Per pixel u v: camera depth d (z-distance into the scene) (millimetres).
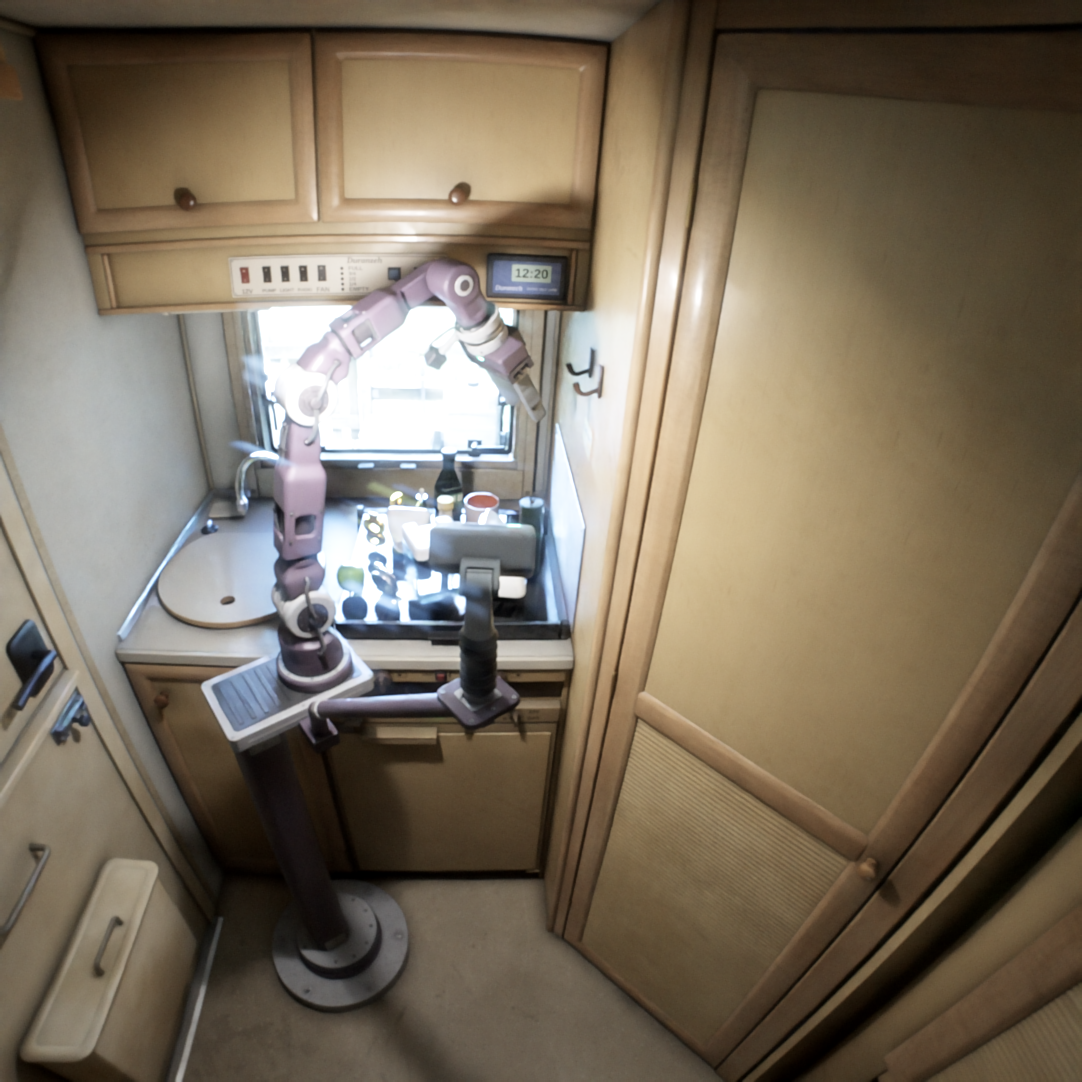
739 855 1015
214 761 1388
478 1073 1317
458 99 942
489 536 555
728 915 1093
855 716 766
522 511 1331
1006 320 502
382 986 1434
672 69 607
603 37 882
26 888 820
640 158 758
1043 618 557
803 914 950
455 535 553
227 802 1478
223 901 1611
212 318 1440
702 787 1016
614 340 929
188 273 1069
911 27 458
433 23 840
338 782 1439
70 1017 851
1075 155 422
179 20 789
